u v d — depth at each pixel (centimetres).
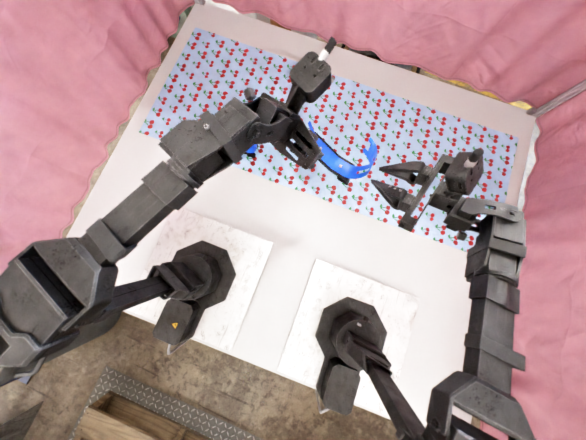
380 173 73.0
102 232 23.5
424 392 62.8
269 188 71.7
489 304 27.1
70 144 61.1
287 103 30.7
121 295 36.0
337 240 69.3
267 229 69.5
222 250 66.5
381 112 76.7
